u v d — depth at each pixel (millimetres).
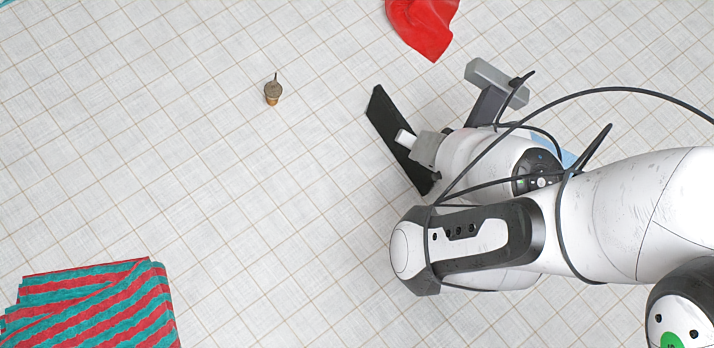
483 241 776
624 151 1299
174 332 1046
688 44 1406
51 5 1261
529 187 856
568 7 1402
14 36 1231
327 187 1201
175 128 1206
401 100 1280
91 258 1110
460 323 1145
